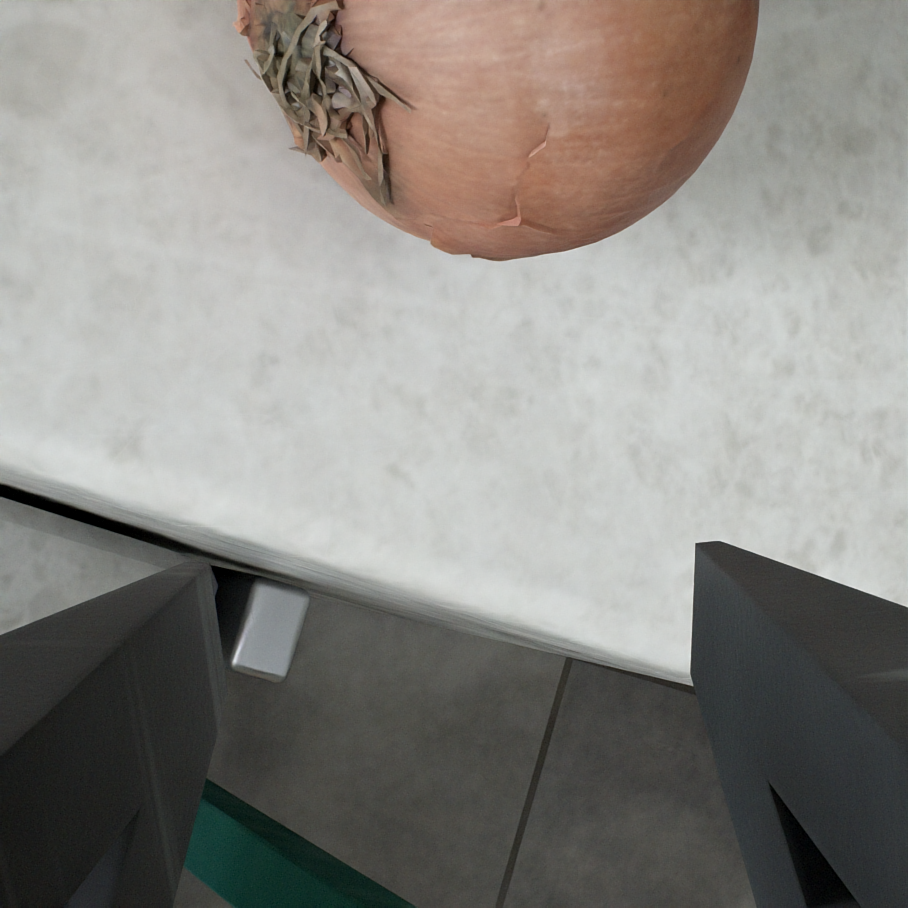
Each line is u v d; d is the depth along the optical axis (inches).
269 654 18.13
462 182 8.48
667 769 54.43
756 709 3.45
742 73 8.85
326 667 48.46
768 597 3.40
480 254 9.20
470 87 8.05
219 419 9.99
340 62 8.19
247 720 47.32
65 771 2.89
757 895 3.60
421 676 49.97
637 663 12.22
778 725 3.28
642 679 53.84
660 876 54.43
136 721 3.31
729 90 8.75
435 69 8.04
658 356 11.51
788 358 12.06
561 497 11.17
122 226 9.67
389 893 27.36
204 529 10.27
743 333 11.86
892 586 12.61
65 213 9.50
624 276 11.36
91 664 3.07
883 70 12.41
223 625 18.50
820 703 2.96
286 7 8.31
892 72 12.46
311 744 48.30
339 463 10.38
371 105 8.22
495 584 10.98
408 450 10.61
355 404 10.42
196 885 46.71
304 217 10.21
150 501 9.93
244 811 32.91
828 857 3.00
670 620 11.63
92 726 3.03
